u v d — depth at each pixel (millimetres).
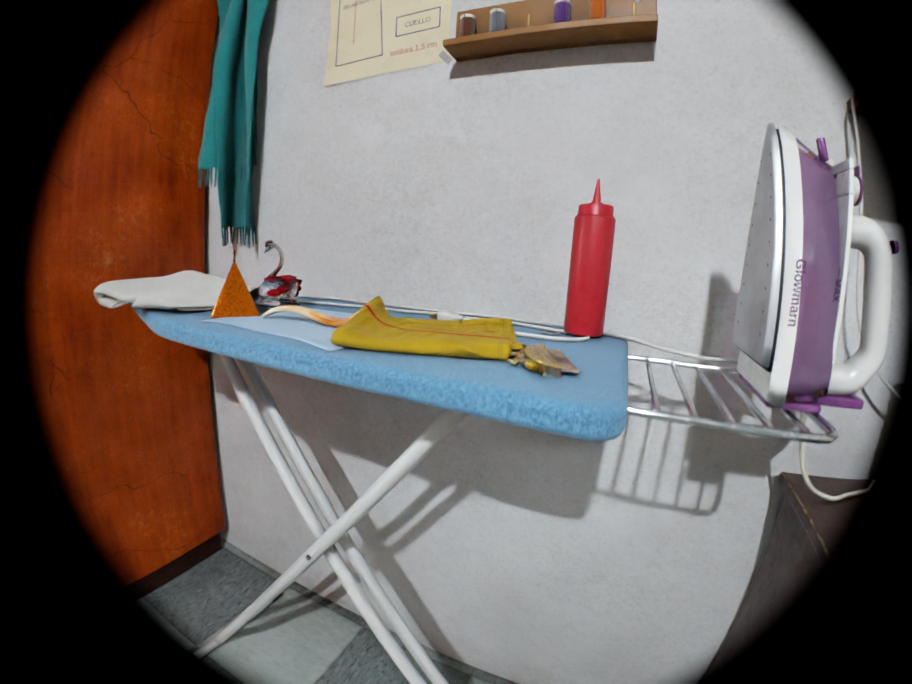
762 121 505
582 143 609
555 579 705
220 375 1032
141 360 845
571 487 676
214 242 985
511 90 644
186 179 903
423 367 338
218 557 1059
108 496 767
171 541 921
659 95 556
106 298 585
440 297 738
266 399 651
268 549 1046
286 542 1007
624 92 576
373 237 783
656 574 629
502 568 748
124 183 766
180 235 908
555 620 714
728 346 557
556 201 635
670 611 624
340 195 805
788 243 305
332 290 839
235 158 897
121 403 804
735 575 575
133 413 832
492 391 295
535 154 640
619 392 302
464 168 692
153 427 880
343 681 738
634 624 652
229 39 799
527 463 704
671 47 540
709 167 542
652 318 597
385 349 373
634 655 656
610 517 653
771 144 321
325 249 835
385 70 732
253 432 1001
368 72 748
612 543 656
